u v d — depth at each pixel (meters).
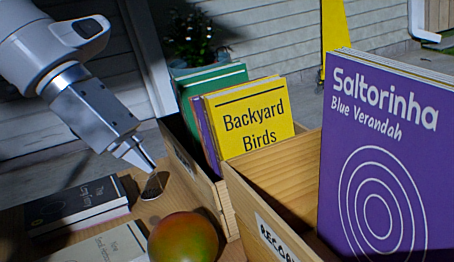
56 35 0.506
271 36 3.613
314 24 3.756
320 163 0.711
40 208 0.913
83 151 3.183
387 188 0.570
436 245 0.510
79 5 3.043
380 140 0.564
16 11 0.489
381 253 0.610
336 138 0.655
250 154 0.669
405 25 4.253
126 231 0.840
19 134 3.163
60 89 0.513
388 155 0.556
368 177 0.602
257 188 0.700
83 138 0.532
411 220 0.541
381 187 0.581
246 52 3.549
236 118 0.778
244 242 0.716
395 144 0.540
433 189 0.497
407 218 0.546
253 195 0.563
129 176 1.083
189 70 2.960
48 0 2.944
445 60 4.051
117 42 3.251
